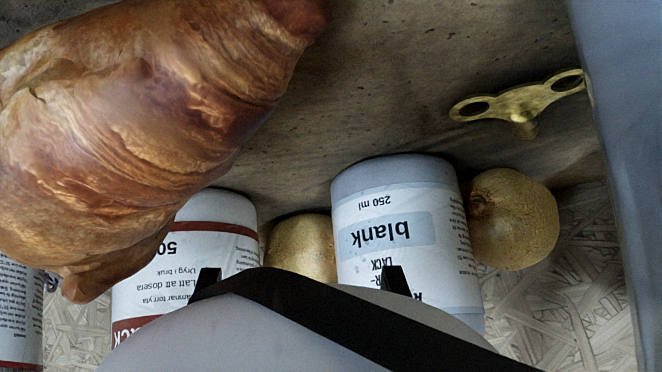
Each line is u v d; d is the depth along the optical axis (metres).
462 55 0.149
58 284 0.323
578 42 0.148
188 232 0.212
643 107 0.195
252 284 0.077
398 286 0.103
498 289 0.290
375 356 0.057
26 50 0.101
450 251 0.198
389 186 0.204
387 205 0.201
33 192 0.098
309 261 0.250
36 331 0.240
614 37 0.146
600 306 0.268
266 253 0.271
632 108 0.195
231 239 0.222
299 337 0.064
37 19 0.113
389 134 0.195
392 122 0.186
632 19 0.138
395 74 0.155
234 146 0.112
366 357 0.057
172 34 0.094
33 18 0.113
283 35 0.103
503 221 0.220
